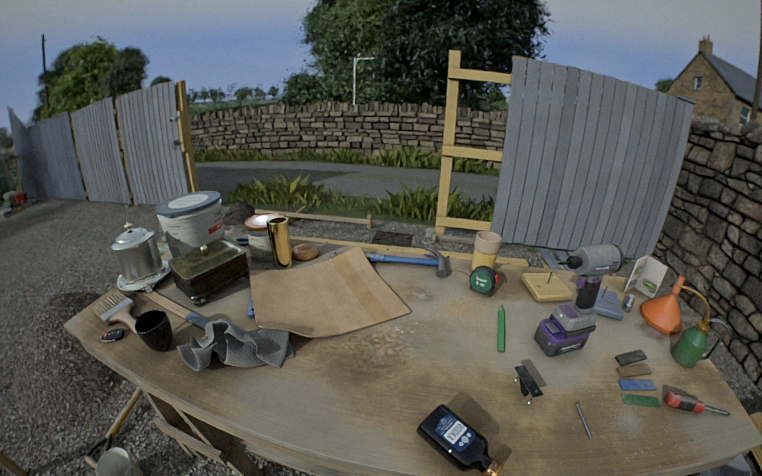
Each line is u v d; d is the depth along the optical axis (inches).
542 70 81.73
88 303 48.95
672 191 86.29
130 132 128.19
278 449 16.86
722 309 58.12
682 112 72.43
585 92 81.13
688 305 75.23
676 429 13.39
